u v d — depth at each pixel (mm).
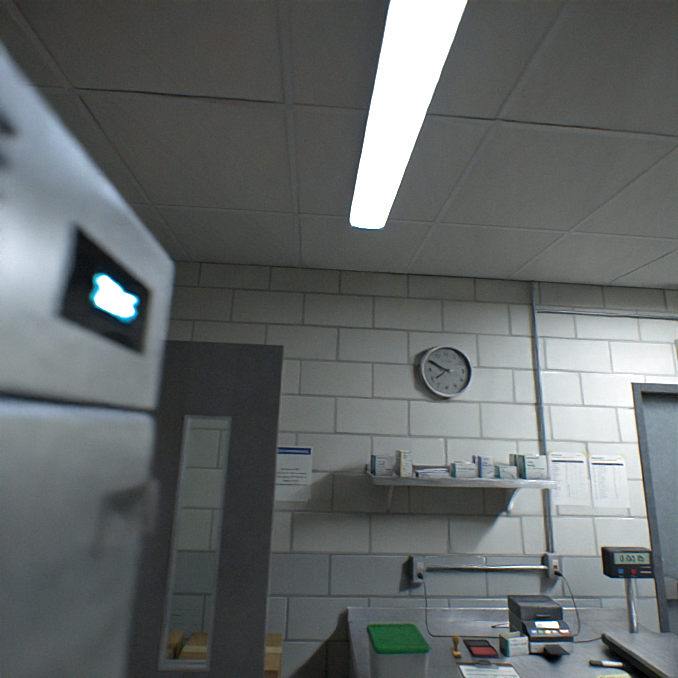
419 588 2102
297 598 2055
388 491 2196
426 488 2216
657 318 2535
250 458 1323
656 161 1403
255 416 1353
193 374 1371
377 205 1628
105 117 1290
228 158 1472
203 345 1395
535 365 2413
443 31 912
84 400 306
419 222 1870
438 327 2427
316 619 2039
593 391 2399
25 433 235
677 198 1610
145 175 1588
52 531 264
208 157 1470
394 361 2362
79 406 395
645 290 2573
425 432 2283
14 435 226
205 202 1767
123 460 363
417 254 2206
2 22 983
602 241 1990
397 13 884
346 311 2411
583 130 1271
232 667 1188
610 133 1279
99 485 323
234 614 1219
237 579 1241
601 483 2280
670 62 1029
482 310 2469
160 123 1310
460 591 2111
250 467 1317
